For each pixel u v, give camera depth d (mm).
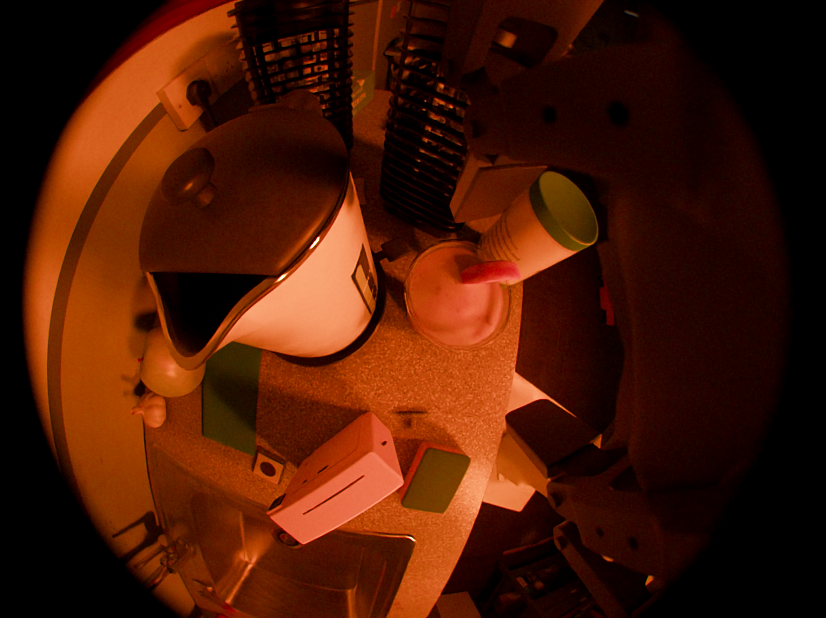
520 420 74
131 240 149
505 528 1009
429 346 288
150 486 137
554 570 719
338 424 248
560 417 64
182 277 91
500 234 231
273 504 126
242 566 207
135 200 135
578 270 1542
